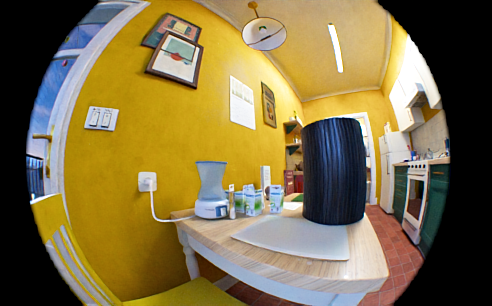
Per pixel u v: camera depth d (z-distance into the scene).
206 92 0.728
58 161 0.132
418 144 0.528
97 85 0.254
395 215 0.836
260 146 1.142
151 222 0.441
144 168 0.453
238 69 1.004
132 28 0.282
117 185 0.355
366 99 1.843
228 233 0.334
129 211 0.377
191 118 0.645
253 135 1.072
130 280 0.265
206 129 0.718
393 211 0.950
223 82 0.847
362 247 0.142
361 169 0.266
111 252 0.258
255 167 1.056
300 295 0.155
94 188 0.273
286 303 0.454
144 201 0.436
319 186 0.334
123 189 0.373
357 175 0.264
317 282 0.118
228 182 0.817
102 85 0.275
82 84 0.184
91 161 0.272
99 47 0.178
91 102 0.249
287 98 2.014
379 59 0.802
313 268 0.147
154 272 0.376
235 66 0.975
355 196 0.259
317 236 0.246
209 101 0.743
